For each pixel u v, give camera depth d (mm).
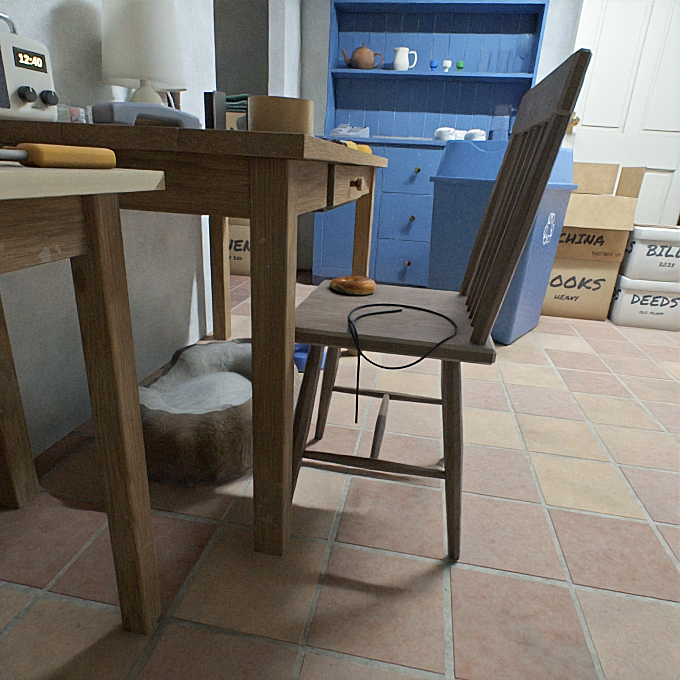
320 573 895
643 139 2684
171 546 936
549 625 815
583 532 1036
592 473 1247
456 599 855
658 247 2383
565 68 659
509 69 2788
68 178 436
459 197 2090
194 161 711
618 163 2719
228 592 843
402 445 1325
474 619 818
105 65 1167
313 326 841
